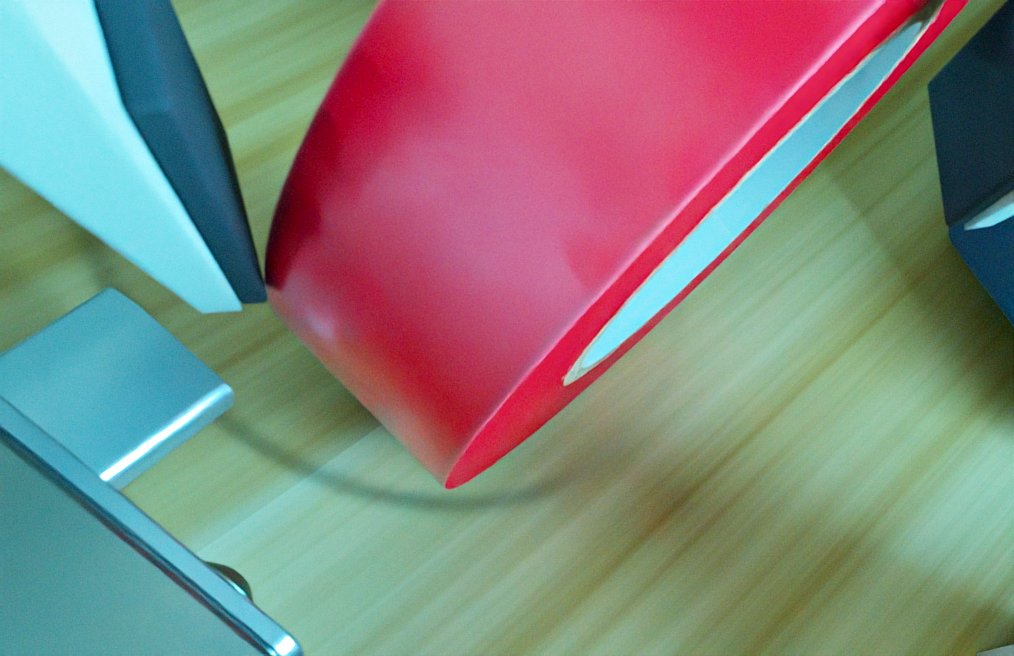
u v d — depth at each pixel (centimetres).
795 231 14.8
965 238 14.4
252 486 10.9
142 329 9.2
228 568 8.1
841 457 14.3
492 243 6.6
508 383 7.1
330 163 6.8
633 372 13.2
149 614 7.6
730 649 12.9
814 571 13.7
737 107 6.1
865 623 13.9
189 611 7.7
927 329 15.5
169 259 6.6
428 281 6.9
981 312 16.1
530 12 6.0
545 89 6.1
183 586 7.7
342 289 7.4
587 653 12.1
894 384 15.0
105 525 7.6
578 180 6.3
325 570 11.0
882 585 14.2
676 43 6.0
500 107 6.2
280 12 12.1
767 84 6.0
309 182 6.9
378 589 11.2
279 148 11.8
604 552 12.5
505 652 11.7
